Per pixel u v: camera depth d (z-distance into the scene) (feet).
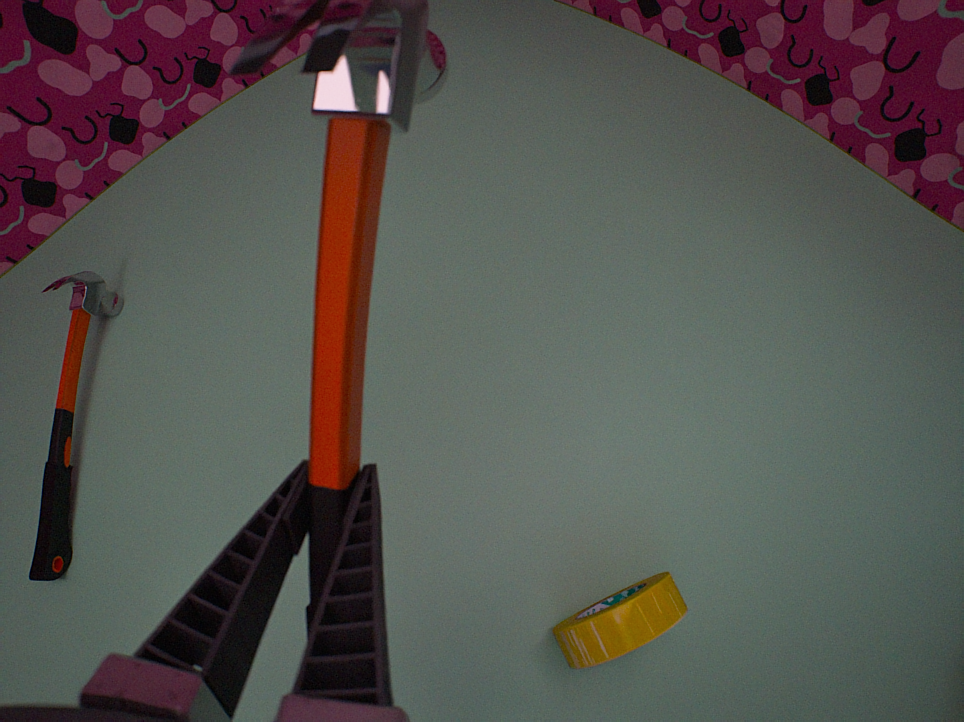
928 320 1.586
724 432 1.435
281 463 1.436
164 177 2.051
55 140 1.715
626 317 1.623
